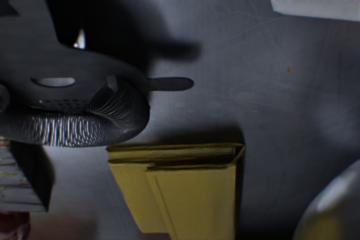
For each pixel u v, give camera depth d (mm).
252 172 360
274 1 198
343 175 283
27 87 255
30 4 179
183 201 360
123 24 231
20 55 219
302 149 331
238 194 375
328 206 274
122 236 481
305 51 246
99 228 463
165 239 486
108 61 226
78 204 414
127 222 448
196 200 358
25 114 272
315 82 268
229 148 321
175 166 319
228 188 342
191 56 251
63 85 272
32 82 248
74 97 268
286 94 277
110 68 233
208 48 245
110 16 227
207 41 241
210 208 371
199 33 236
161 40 241
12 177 322
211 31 235
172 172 319
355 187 260
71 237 488
